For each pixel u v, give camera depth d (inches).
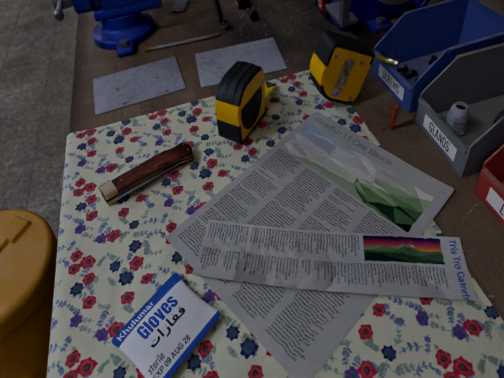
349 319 15.32
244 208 19.32
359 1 28.49
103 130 24.22
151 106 25.48
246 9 32.71
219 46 29.70
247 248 17.78
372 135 21.98
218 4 34.35
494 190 17.62
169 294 16.17
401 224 17.97
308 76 26.17
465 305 15.34
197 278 17.05
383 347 14.57
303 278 16.57
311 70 23.05
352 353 14.52
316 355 14.55
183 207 19.71
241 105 21.05
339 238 17.66
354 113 23.34
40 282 40.15
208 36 30.44
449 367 13.94
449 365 13.99
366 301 15.74
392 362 14.20
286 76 26.38
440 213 18.26
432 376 13.80
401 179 19.70
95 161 22.44
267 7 33.23
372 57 22.51
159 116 24.67
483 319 14.93
